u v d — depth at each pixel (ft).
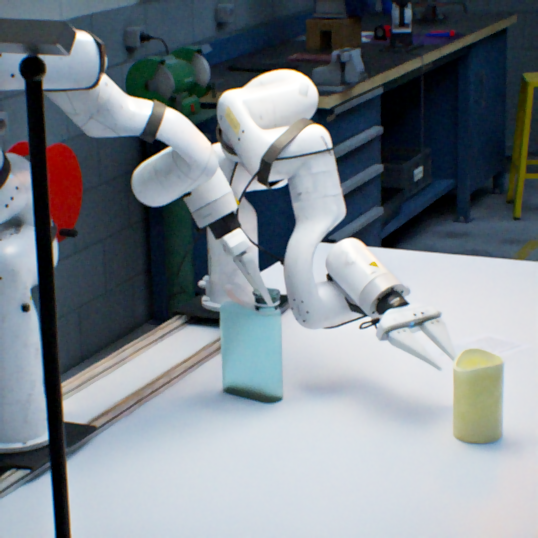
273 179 8.541
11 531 7.003
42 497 7.356
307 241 8.488
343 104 18.684
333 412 8.342
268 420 8.251
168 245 18.200
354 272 8.367
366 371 8.961
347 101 18.872
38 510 7.215
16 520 7.115
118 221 18.936
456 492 7.299
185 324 9.835
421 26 24.312
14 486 7.441
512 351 9.231
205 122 19.012
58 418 5.525
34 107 5.224
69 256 17.927
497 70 25.391
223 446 7.915
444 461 7.660
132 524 7.044
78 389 8.732
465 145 24.219
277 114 8.751
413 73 21.478
